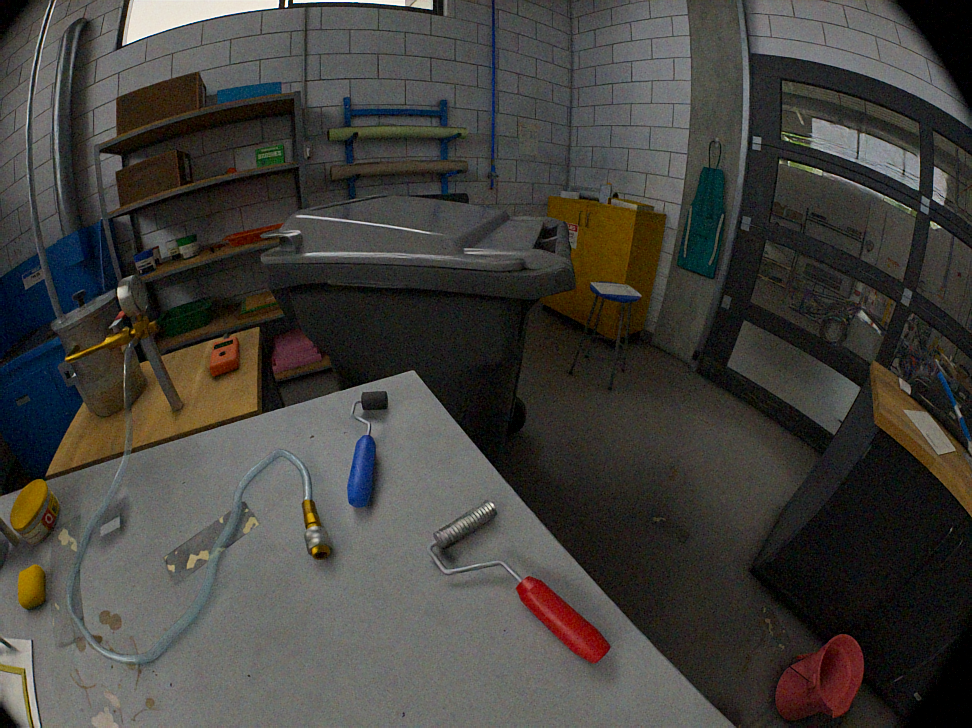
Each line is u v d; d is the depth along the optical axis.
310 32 1.326
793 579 0.703
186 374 0.608
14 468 0.937
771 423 1.705
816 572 0.616
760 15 0.720
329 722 0.164
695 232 1.943
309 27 1.300
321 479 0.401
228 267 1.886
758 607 0.789
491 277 0.664
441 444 0.461
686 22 1.201
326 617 0.252
